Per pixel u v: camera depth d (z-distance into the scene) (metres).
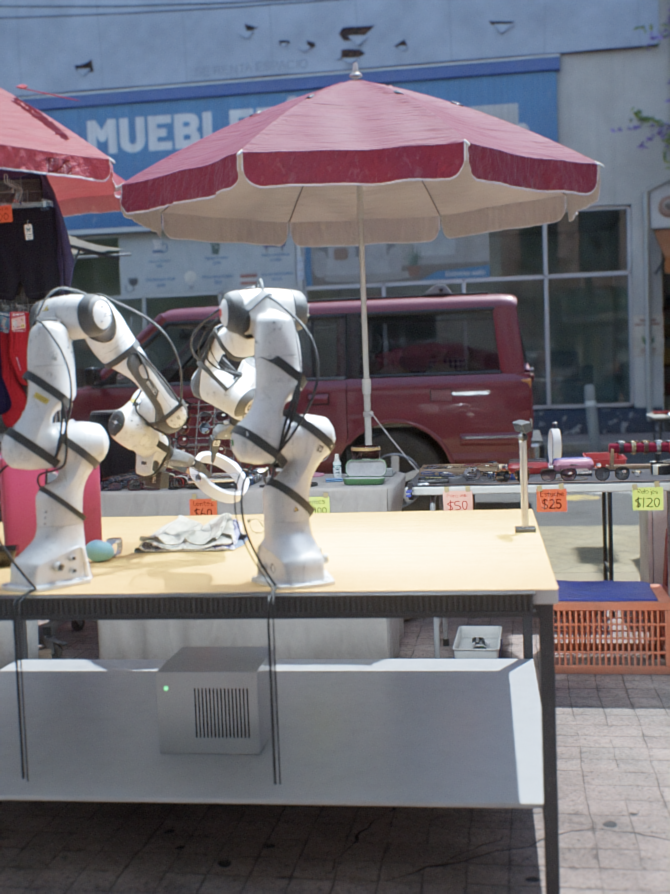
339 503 4.240
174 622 4.394
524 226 5.874
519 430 3.184
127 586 2.598
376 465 4.352
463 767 2.712
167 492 4.346
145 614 2.486
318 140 4.341
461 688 3.368
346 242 6.338
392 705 3.226
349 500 4.232
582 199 5.149
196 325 8.754
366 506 4.224
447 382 8.019
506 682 3.413
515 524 3.349
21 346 4.782
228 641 4.368
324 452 2.618
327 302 8.331
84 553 2.670
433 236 6.352
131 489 4.393
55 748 2.961
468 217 6.144
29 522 3.086
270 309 2.634
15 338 4.778
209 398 2.993
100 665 3.790
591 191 4.792
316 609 2.438
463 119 4.750
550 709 2.424
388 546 3.030
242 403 2.970
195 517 3.782
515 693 3.297
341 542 3.129
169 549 3.060
